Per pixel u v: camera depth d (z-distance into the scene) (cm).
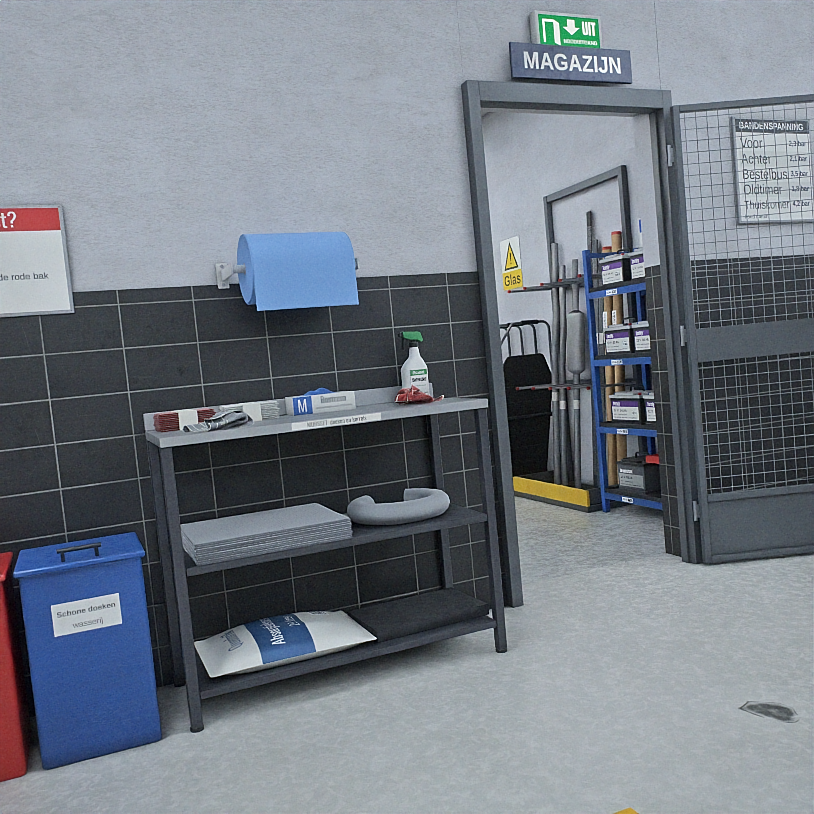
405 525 272.9
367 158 308.0
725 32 374.8
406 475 316.2
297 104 297.0
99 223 271.6
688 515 369.4
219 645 266.3
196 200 283.7
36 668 225.4
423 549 319.7
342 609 307.1
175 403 281.6
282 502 297.2
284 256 267.5
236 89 288.3
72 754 229.5
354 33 304.9
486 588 331.1
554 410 586.1
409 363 304.8
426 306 318.0
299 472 299.5
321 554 303.4
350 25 304.2
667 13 361.6
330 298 273.8
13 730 223.5
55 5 264.9
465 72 323.3
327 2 300.6
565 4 340.8
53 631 226.9
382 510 273.2
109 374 273.0
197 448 284.9
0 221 258.7
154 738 238.2
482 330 327.9
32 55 262.6
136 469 277.1
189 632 241.2
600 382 538.6
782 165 388.3
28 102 262.4
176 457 282.2
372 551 311.4
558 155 572.6
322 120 300.8
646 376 507.0
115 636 233.3
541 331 618.2
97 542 254.2
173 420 262.1
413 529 269.0
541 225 602.1
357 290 306.7
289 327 296.8
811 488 363.7
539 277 612.4
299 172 297.8
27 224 261.8
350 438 306.9
